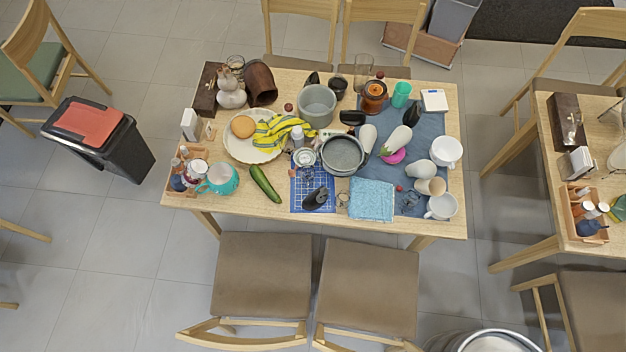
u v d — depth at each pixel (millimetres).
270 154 1474
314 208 1362
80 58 2208
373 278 1545
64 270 2000
